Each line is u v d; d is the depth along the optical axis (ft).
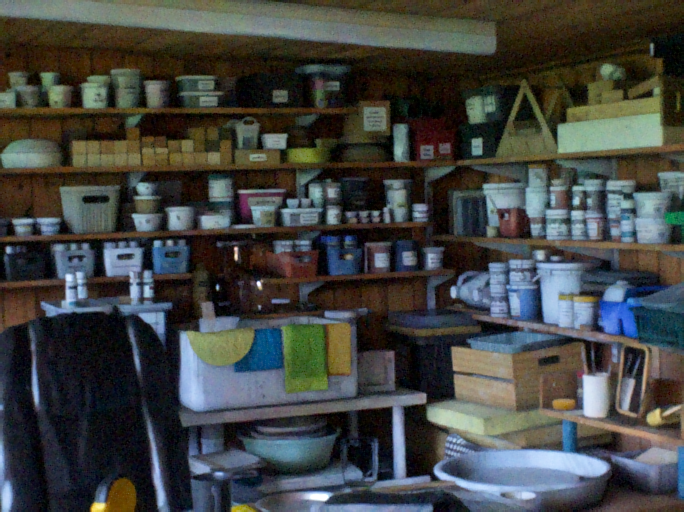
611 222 13.294
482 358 14.778
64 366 11.607
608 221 13.849
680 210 12.327
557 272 14.428
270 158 15.323
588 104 15.052
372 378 15.322
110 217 14.718
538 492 11.712
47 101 14.780
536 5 11.525
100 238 14.635
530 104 15.838
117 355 11.921
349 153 15.832
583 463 12.898
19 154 14.280
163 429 11.953
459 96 17.162
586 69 15.060
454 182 17.167
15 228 14.390
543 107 15.950
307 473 14.787
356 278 15.846
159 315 14.181
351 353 14.727
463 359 15.145
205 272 15.574
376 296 16.787
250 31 11.557
